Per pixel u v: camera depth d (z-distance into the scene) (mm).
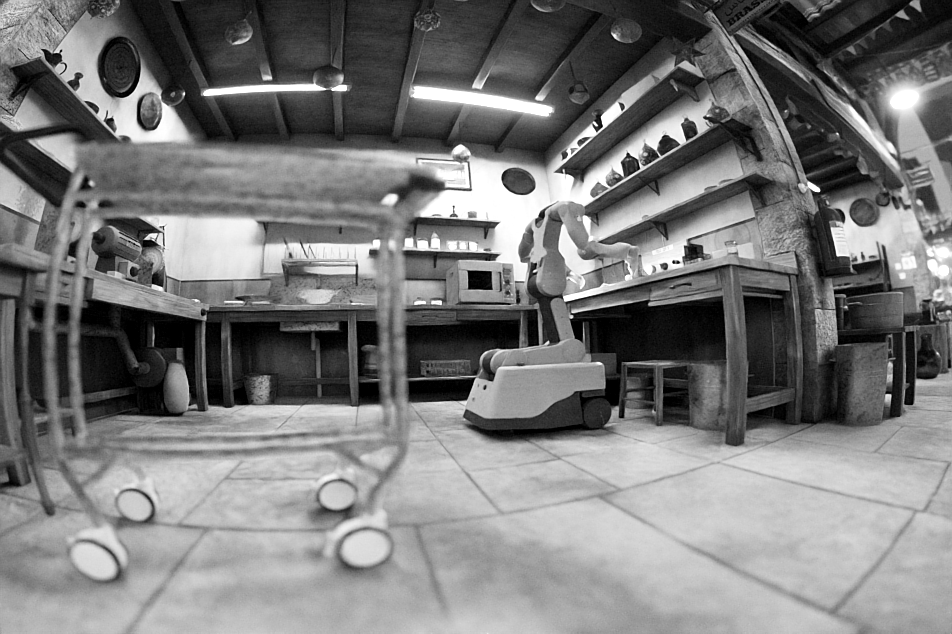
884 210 2975
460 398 2982
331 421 2036
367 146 3337
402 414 761
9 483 528
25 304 512
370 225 877
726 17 1289
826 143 2615
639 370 2547
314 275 3136
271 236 3056
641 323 2529
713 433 1391
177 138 2322
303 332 2905
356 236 3255
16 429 589
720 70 1494
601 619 400
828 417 1276
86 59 934
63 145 1069
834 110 1833
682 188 2039
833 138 1815
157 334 2421
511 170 3706
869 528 400
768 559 447
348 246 3230
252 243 3007
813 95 1734
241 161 581
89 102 1029
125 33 1112
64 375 1314
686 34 1512
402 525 783
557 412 1603
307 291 3102
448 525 781
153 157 494
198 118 2559
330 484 842
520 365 1689
